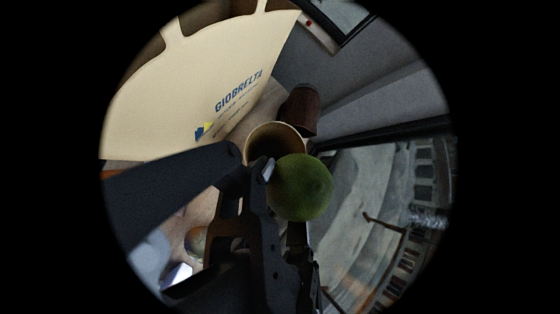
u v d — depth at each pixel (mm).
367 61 321
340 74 469
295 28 364
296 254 74
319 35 359
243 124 336
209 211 292
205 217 286
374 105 361
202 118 137
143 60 66
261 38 93
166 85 52
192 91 83
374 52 267
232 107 205
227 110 195
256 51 112
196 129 142
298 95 291
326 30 384
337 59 407
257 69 159
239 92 179
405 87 214
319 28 369
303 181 71
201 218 281
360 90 438
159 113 63
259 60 138
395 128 333
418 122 240
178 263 230
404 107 264
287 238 92
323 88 617
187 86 73
